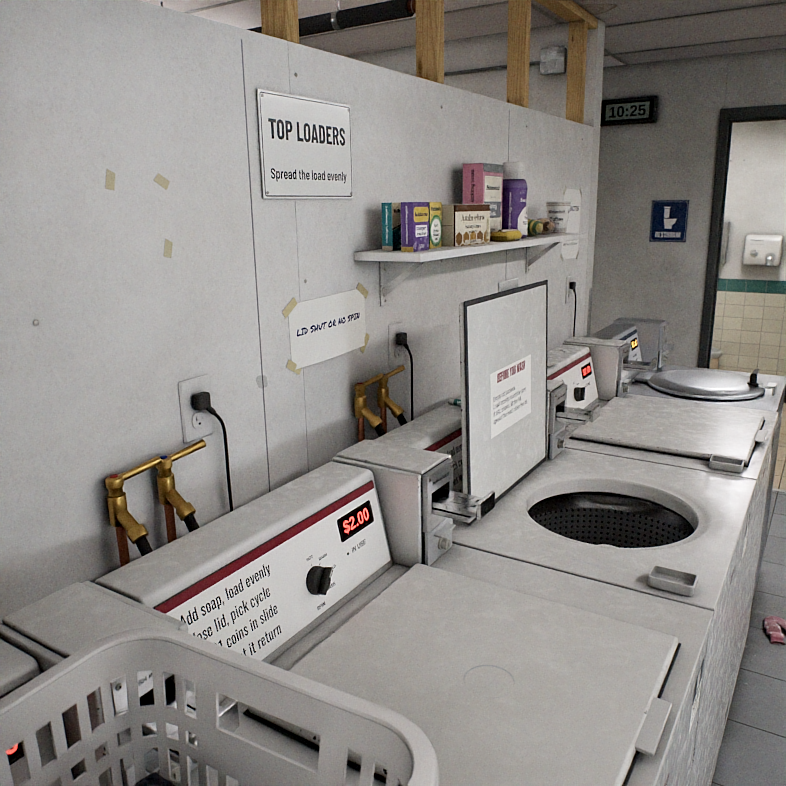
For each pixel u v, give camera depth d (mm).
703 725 1382
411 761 541
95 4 1014
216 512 1356
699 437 2027
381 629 1133
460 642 1095
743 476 1786
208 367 1293
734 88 3615
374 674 1023
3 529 995
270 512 1172
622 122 3916
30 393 1005
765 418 2259
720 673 1596
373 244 1697
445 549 1382
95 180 1051
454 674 1020
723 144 3694
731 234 5820
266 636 1082
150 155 1128
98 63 1030
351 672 1028
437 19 1822
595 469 1853
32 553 1038
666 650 1064
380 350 1781
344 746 600
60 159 1000
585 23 2765
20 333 982
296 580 1148
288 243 1437
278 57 1346
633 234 4051
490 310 1523
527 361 1732
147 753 805
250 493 1432
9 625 847
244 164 1306
